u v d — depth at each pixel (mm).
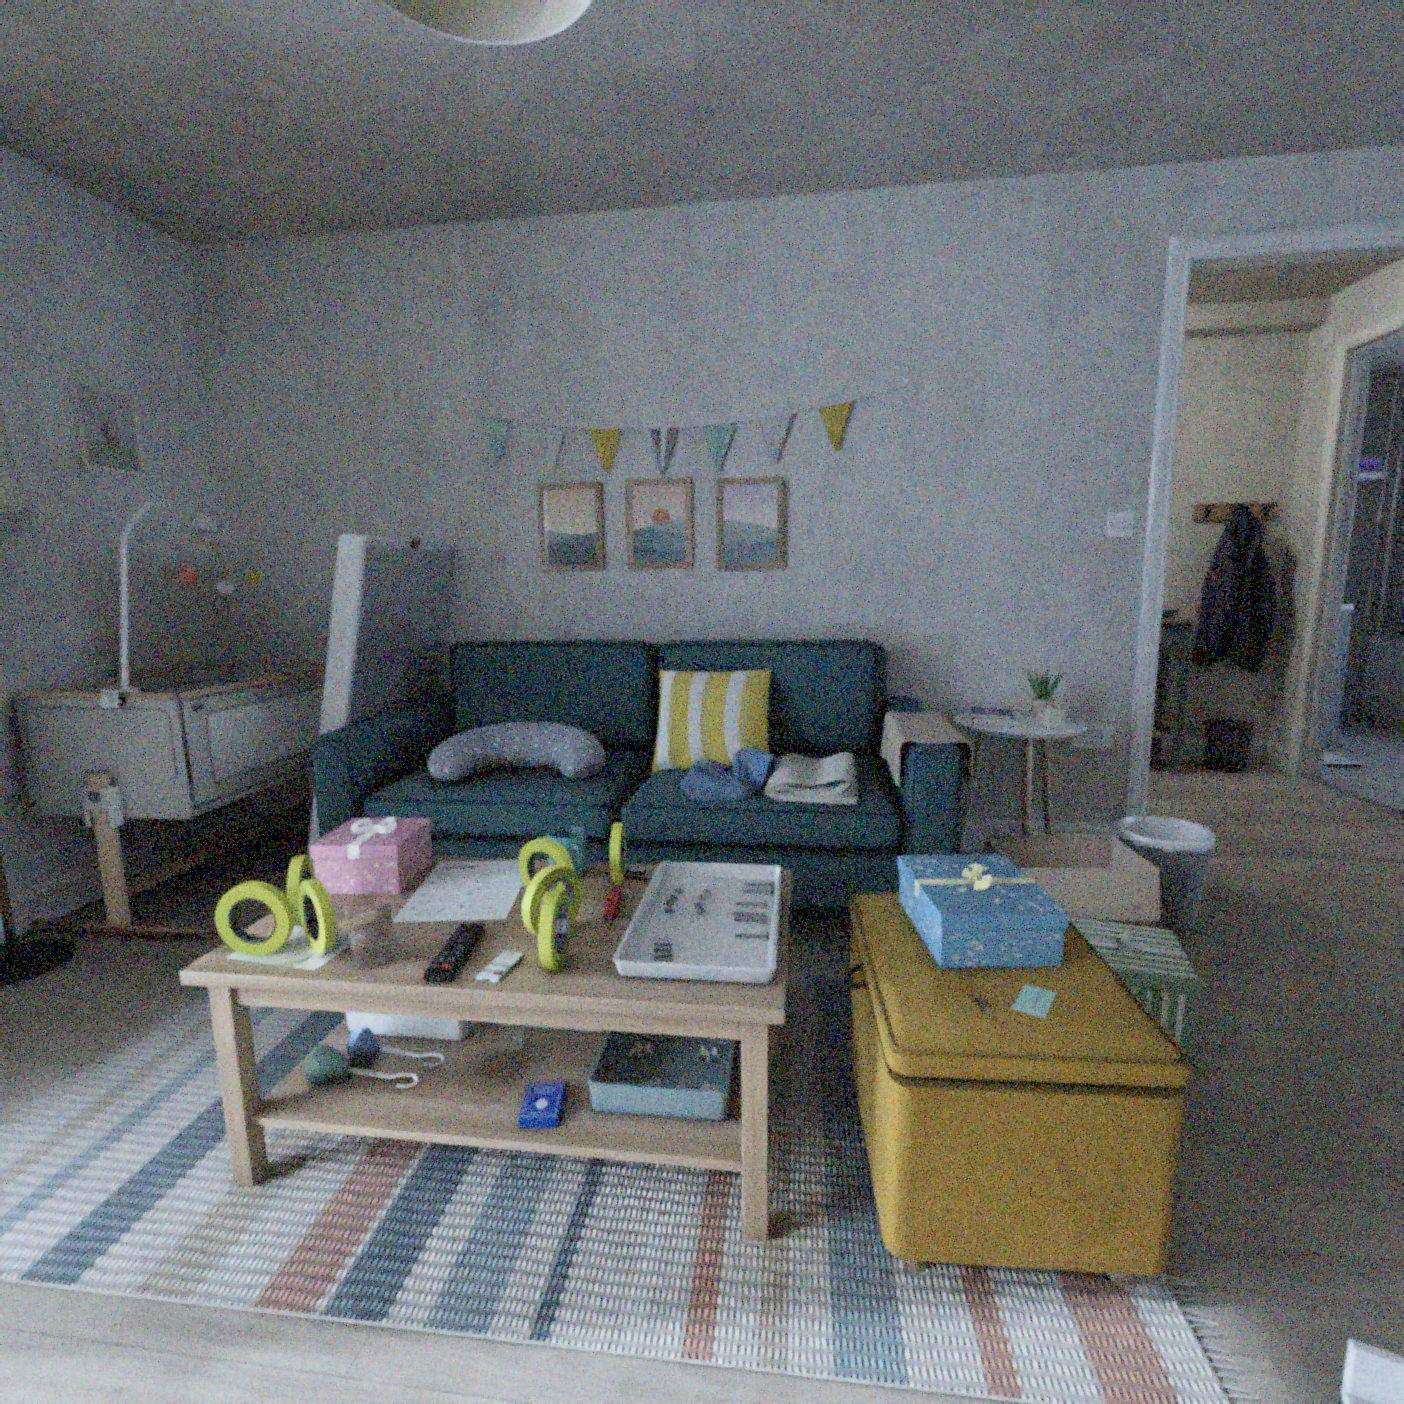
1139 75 1994
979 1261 1086
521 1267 1153
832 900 2086
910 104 2104
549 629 2963
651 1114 1292
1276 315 3676
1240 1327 1051
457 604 2999
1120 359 2539
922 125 2203
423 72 1943
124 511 2648
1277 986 1910
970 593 2725
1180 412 3916
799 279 2636
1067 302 2533
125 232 2643
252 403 2981
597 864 1666
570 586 2924
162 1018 1838
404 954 1275
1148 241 2472
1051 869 1942
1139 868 2028
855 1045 1473
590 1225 1226
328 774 2215
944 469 2670
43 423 2365
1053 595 2688
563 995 1143
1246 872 2632
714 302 2686
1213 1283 1117
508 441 2866
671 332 2722
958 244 2550
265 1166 1341
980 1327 1051
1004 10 1757
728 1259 1162
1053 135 2262
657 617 2897
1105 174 2459
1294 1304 1083
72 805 2263
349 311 2870
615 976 1195
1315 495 3729
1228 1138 1401
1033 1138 1048
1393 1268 1137
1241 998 1859
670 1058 1446
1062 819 2810
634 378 2766
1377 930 2198
